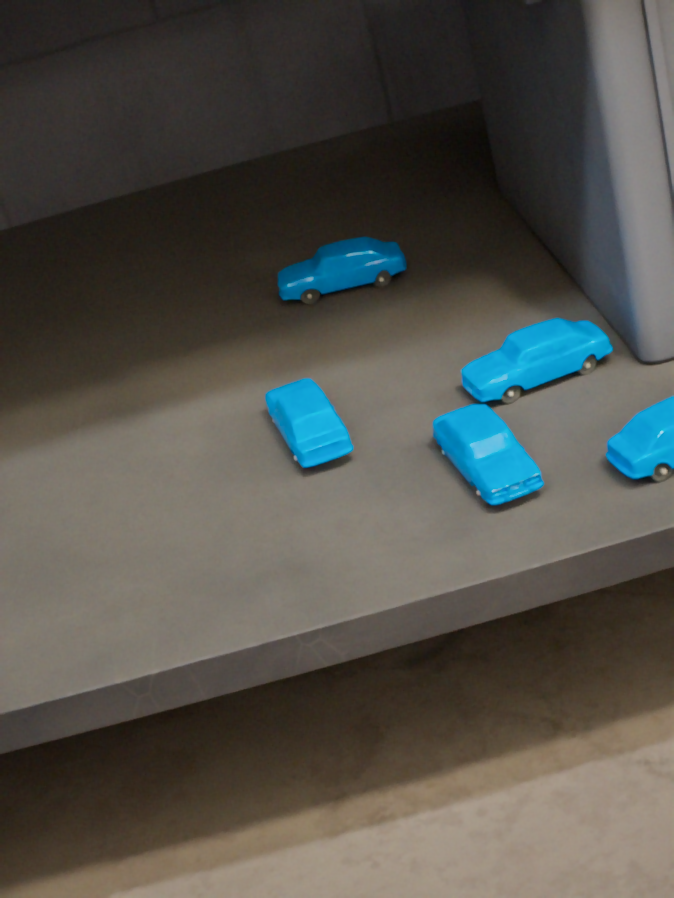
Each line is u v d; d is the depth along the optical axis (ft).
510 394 3.583
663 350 3.579
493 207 4.521
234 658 3.079
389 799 3.820
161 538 3.457
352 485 3.467
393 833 3.720
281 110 5.346
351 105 5.374
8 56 5.110
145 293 4.549
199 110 5.302
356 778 3.909
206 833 3.856
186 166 5.389
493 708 4.013
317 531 3.348
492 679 4.108
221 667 3.085
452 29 5.297
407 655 4.268
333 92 5.343
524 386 3.583
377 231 4.554
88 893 3.761
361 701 4.151
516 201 4.391
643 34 3.218
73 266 4.839
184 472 3.668
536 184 4.093
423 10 5.251
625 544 3.093
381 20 5.247
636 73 3.256
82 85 5.198
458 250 4.333
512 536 3.180
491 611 3.119
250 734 4.136
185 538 3.436
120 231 4.991
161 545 3.434
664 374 3.565
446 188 4.708
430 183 4.765
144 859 3.823
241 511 3.477
